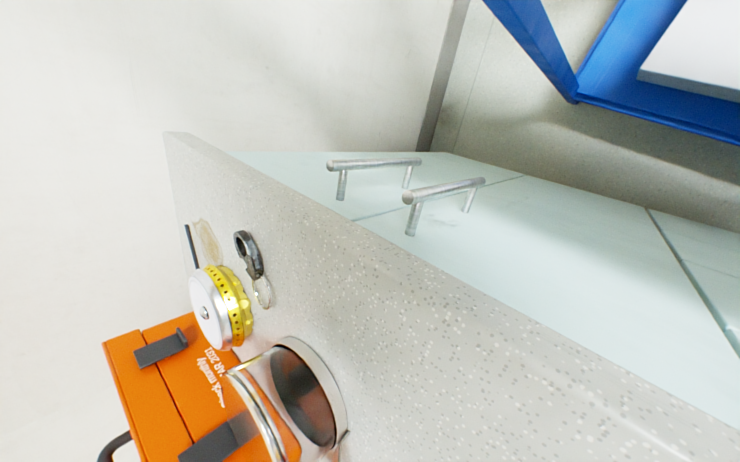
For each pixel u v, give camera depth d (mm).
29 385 434
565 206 477
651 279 253
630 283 236
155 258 493
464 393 128
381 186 372
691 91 515
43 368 438
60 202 372
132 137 399
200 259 360
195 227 338
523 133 841
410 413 158
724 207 621
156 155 429
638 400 95
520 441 115
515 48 801
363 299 160
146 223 459
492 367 115
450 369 130
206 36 412
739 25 414
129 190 423
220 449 258
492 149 910
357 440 206
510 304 173
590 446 97
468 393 127
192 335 366
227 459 260
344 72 622
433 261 206
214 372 329
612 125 708
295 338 228
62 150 353
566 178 799
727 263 345
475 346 118
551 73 448
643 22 538
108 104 366
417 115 907
